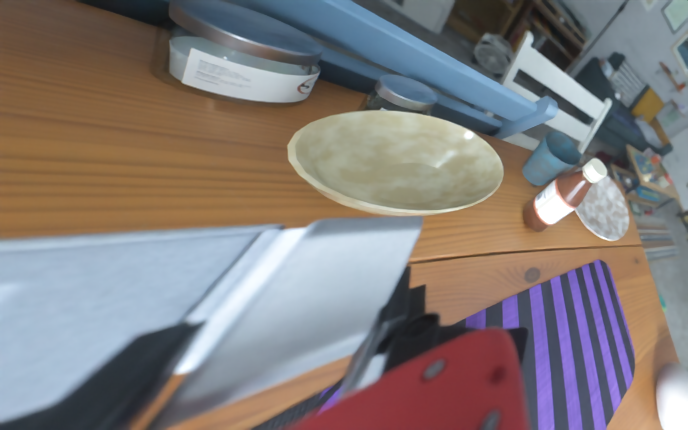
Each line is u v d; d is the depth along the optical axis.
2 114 0.192
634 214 2.107
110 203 0.187
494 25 1.685
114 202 0.188
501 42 1.769
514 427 0.075
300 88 0.241
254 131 0.231
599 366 0.317
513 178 0.376
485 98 0.311
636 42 2.368
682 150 3.727
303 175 0.188
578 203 0.317
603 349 0.334
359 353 0.109
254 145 0.226
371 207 0.197
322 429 0.071
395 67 0.274
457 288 0.248
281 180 0.222
